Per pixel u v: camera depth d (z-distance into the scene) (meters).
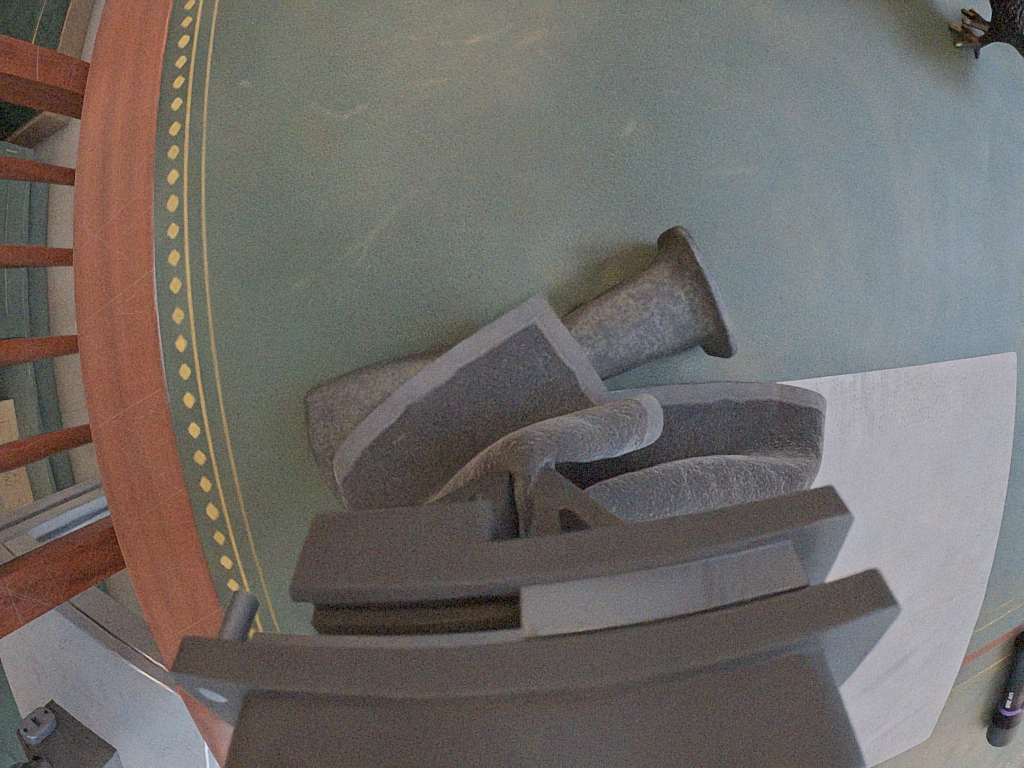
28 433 0.919
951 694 0.211
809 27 0.165
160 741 0.269
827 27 0.165
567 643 0.054
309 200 0.187
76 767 0.231
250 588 0.212
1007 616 0.201
